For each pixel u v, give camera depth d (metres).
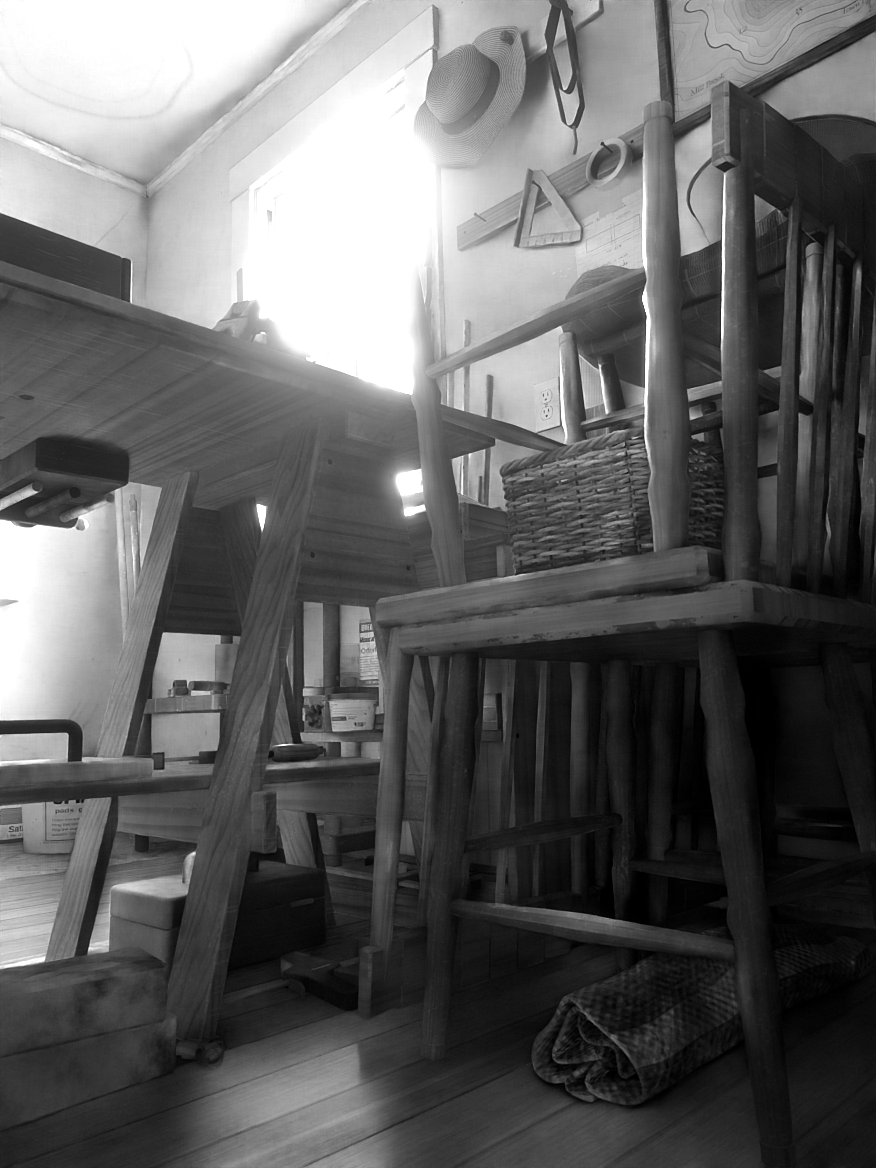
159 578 1.405
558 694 1.462
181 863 2.286
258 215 3.004
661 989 0.894
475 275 2.239
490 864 1.686
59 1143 0.763
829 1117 0.775
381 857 0.998
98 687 3.208
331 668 1.965
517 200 2.134
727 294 0.759
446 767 0.965
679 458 0.811
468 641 0.926
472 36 2.324
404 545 1.276
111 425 1.238
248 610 1.187
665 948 0.780
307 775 1.235
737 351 0.749
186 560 1.525
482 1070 0.897
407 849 1.847
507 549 1.415
